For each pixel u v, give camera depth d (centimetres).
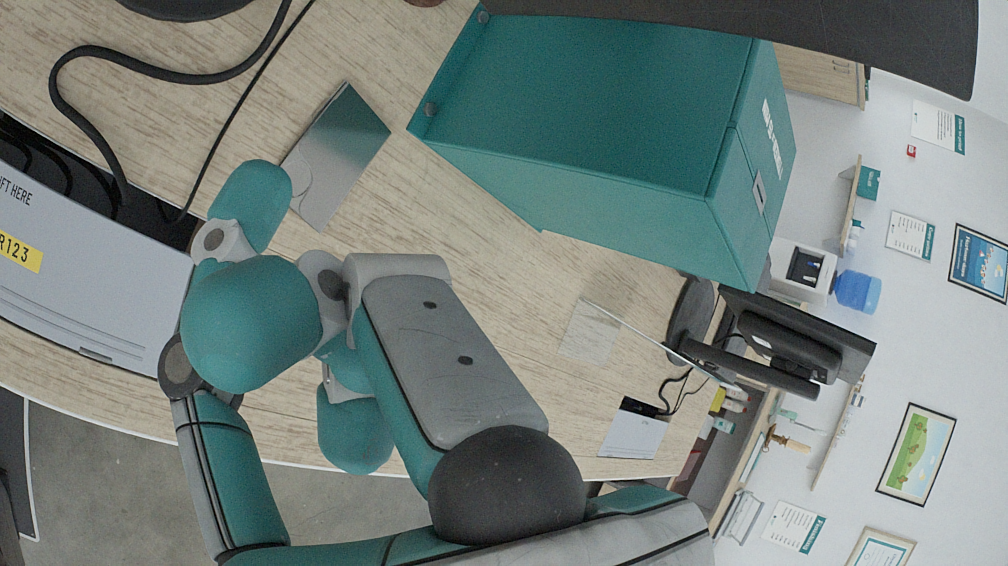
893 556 270.3
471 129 42.2
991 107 297.0
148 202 37.2
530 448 6.2
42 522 78.3
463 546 5.5
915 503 275.9
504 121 40.8
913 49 16.3
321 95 36.5
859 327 345.0
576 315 73.7
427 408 6.8
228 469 9.4
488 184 50.3
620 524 6.2
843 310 355.4
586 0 27.0
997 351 270.3
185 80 27.1
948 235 319.1
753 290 45.5
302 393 42.6
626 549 5.9
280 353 8.3
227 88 30.4
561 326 71.5
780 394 307.8
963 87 15.6
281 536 9.3
